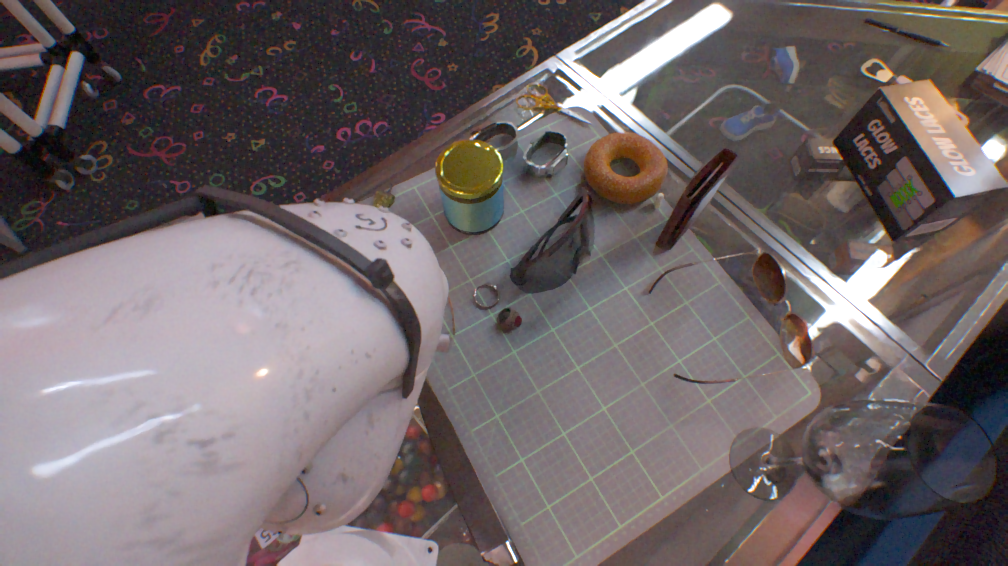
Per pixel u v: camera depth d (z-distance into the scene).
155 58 2.066
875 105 0.604
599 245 0.608
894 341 0.566
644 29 0.822
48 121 1.697
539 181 0.647
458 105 1.967
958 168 0.543
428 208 0.628
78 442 0.077
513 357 0.548
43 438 0.074
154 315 0.097
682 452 0.508
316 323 0.119
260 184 1.801
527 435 0.513
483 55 2.084
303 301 0.121
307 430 0.109
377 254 0.153
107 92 1.985
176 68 2.042
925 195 0.561
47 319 0.087
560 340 0.557
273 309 0.114
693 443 0.511
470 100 1.978
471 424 0.517
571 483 0.494
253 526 0.101
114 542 0.076
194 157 1.850
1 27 2.147
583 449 0.508
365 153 1.863
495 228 0.617
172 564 0.084
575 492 0.491
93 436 0.078
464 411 0.523
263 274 0.122
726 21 0.856
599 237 0.613
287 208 0.160
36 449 0.073
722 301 0.578
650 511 0.484
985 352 0.710
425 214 0.624
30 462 0.072
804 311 0.617
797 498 0.498
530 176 0.650
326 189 1.794
